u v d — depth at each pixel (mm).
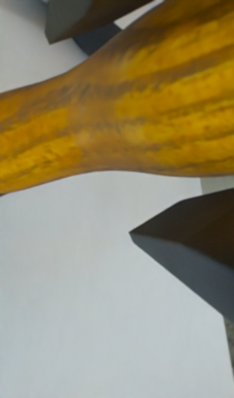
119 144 86
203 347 313
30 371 219
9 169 101
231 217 71
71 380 234
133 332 269
